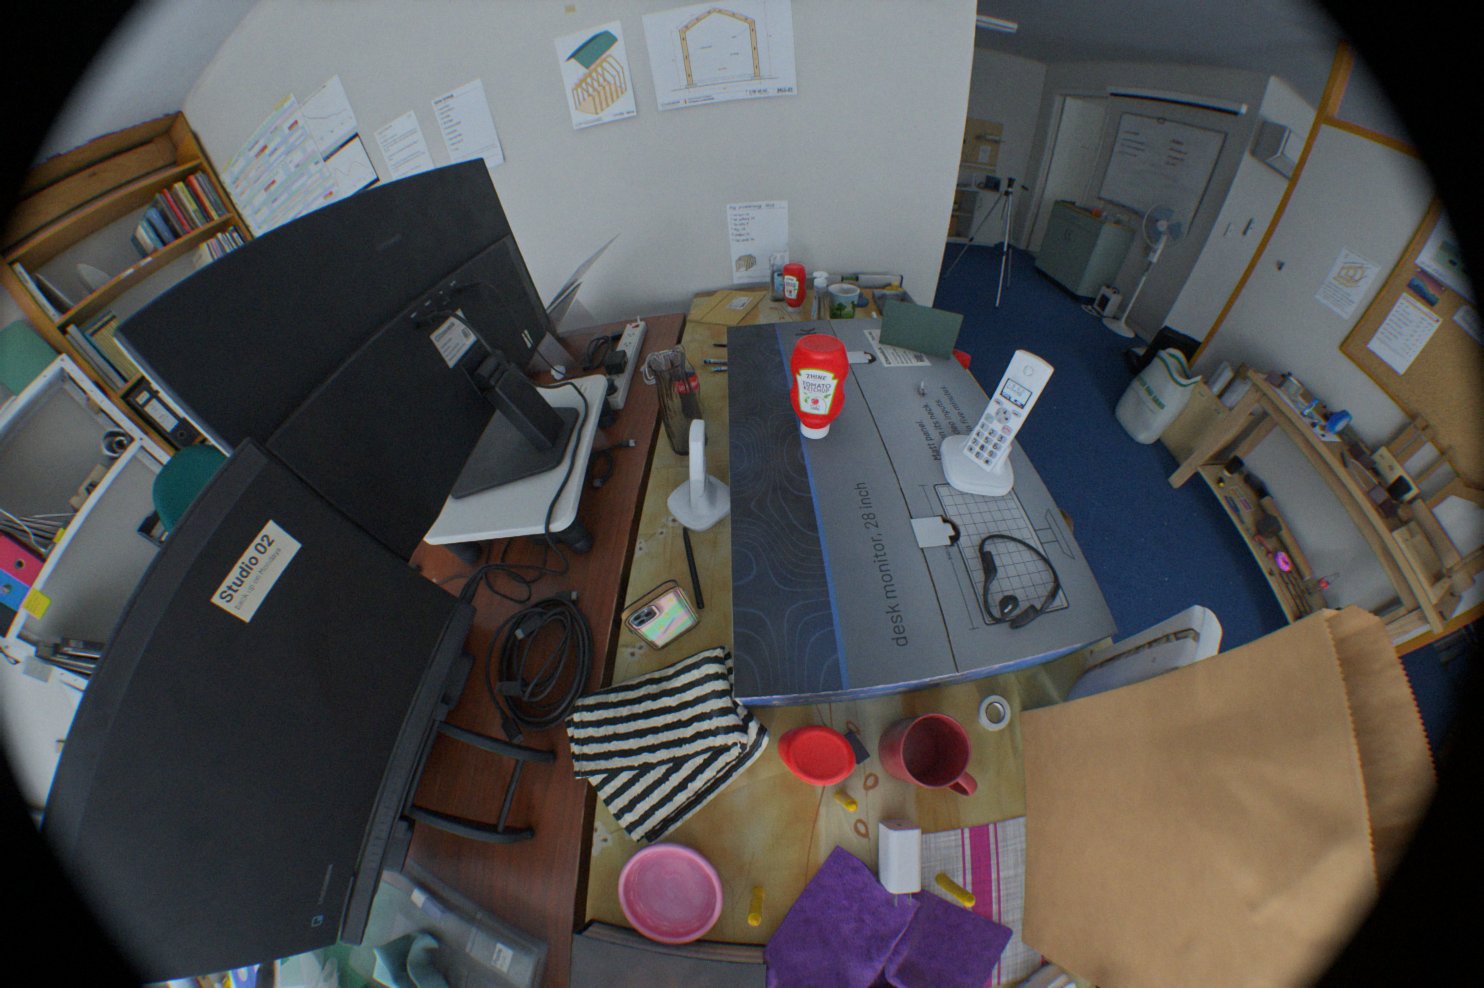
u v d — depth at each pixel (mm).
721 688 399
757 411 597
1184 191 1312
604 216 1068
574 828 346
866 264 1184
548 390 746
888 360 656
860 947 228
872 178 939
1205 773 112
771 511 471
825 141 862
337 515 212
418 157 796
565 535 557
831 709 427
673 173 962
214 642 111
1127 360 1990
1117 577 1093
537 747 414
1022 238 3542
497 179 919
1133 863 136
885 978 204
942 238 1065
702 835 344
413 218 353
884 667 335
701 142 883
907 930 228
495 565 465
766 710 437
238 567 133
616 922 275
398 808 225
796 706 435
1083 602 331
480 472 588
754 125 838
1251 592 845
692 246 1166
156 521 597
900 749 311
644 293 1313
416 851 305
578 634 494
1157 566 1070
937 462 489
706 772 378
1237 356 1015
